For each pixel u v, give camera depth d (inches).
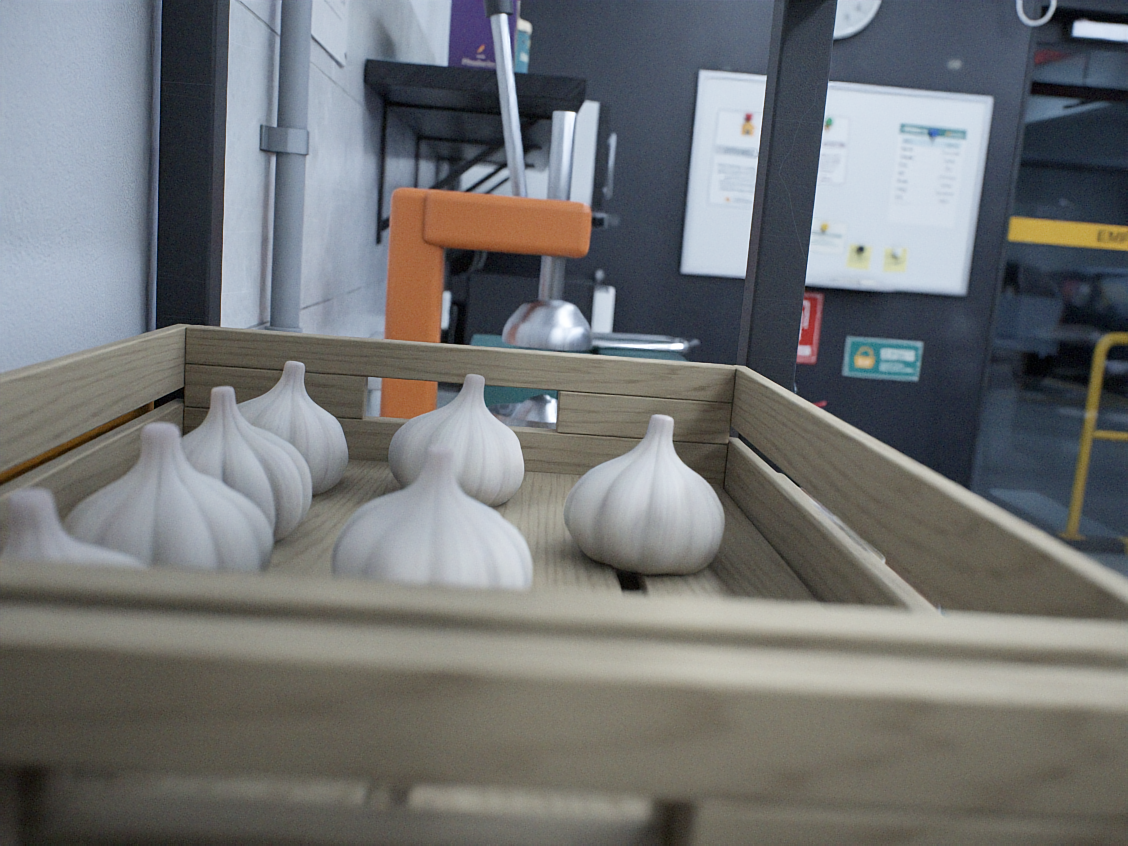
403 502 11.79
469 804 8.50
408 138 68.78
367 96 49.11
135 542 11.04
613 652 5.81
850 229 135.36
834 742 5.63
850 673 5.78
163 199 20.28
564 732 5.56
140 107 19.88
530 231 39.01
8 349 15.26
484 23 48.77
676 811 6.12
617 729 5.57
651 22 130.71
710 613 6.56
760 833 5.70
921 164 134.44
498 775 5.58
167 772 5.51
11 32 14.68
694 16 130.83
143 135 20.14
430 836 6.62
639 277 135.68
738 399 20.21
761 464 18.71
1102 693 5.79
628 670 5.58
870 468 12.90
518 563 11.84
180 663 5.41
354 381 20.21
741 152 133.18
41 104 15.76
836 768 5.65
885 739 5.64
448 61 48.92
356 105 46.01
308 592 6.35
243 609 6.22
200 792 8.36
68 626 5.56
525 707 5.52
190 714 5.45
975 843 5.76
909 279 136.74
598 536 14.63
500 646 5.76
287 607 6.24
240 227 27.82
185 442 14.43
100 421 15.97
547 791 5.61
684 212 134.61
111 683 5.41
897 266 136.39
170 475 11.60
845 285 133.87
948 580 10.51
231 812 6.71
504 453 17.54
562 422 20.53
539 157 84.38
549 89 47.73
